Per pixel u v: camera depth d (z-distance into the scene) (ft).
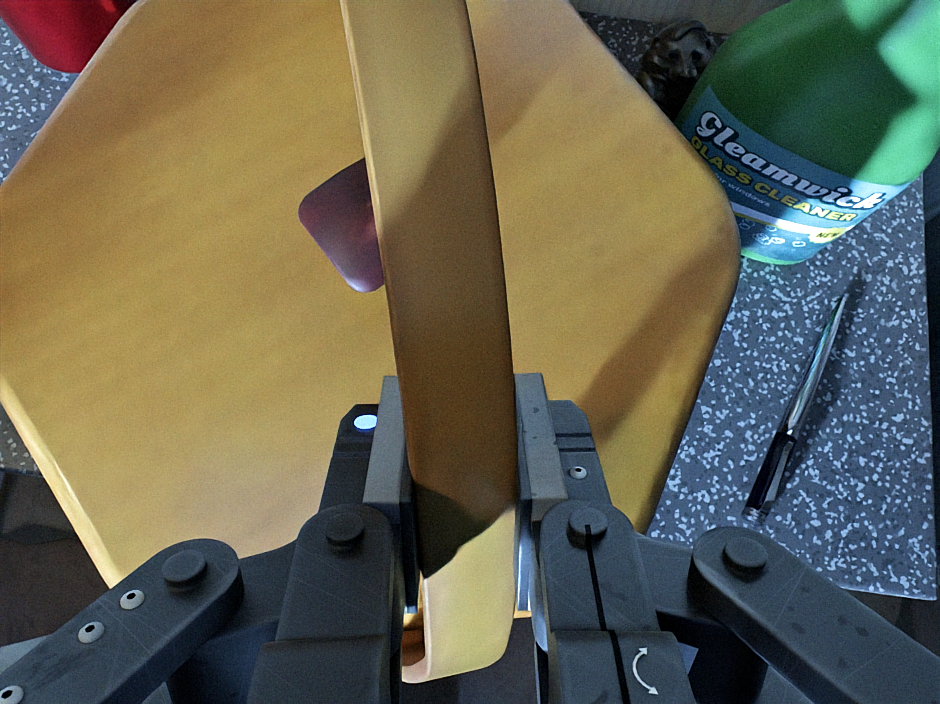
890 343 1.312
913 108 0.908
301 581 0.277
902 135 0.944
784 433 1.219
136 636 0.255
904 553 1.214
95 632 0.255
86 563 3.825
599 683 0.219
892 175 1.002
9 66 1.342
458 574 0.377
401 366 0.314
